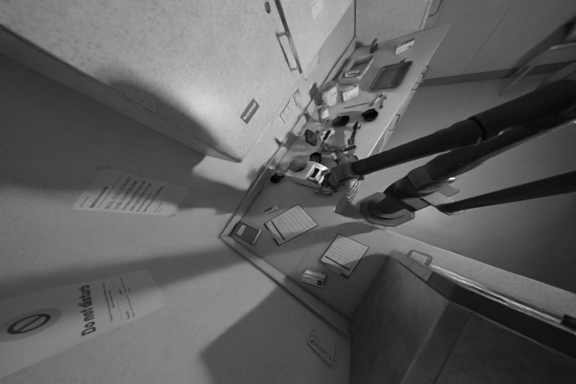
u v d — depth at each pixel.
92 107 0.398
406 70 0.912
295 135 1.120
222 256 0.802
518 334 0.200
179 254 0.678
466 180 1.248
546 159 1.090
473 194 1.199
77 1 0.205
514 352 0.197
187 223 0.793
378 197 1.463
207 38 0.324
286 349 0.421
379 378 0.277
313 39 0.545
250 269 0.775
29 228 0.413
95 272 0.440
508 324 0.206
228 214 1.006
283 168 1.087
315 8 0.491
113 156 0.470
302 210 0.893
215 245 0.900
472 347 0.212
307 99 1.067
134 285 0.443
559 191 0.293
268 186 1.091
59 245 0.472
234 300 0.529
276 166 1.122
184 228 0.794
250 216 1.067
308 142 0.961
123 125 0.455
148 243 0.675
